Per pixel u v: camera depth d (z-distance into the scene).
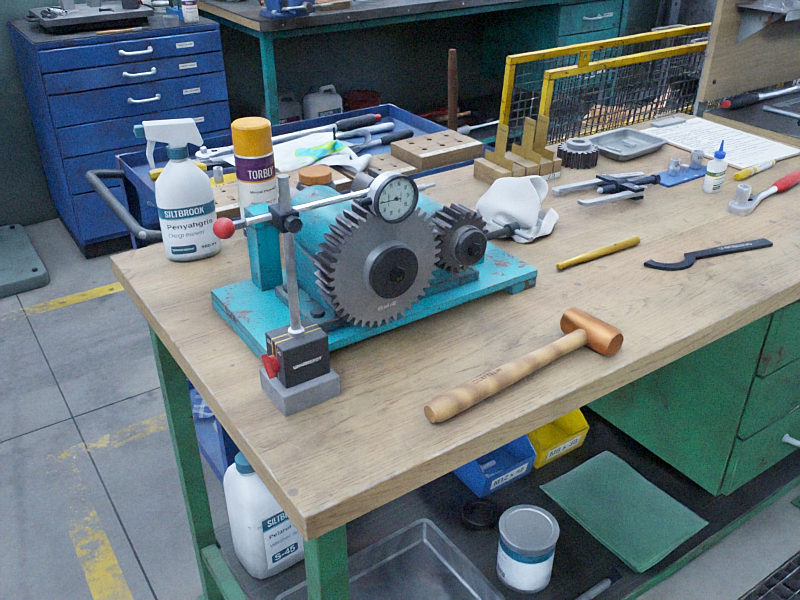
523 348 1.006
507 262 1.157
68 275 2.990
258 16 2.963
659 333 1.037
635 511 1.615
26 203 3.367
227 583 1.470
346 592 0.909
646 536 1.553
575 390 0.930
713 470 1.513
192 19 2.935
